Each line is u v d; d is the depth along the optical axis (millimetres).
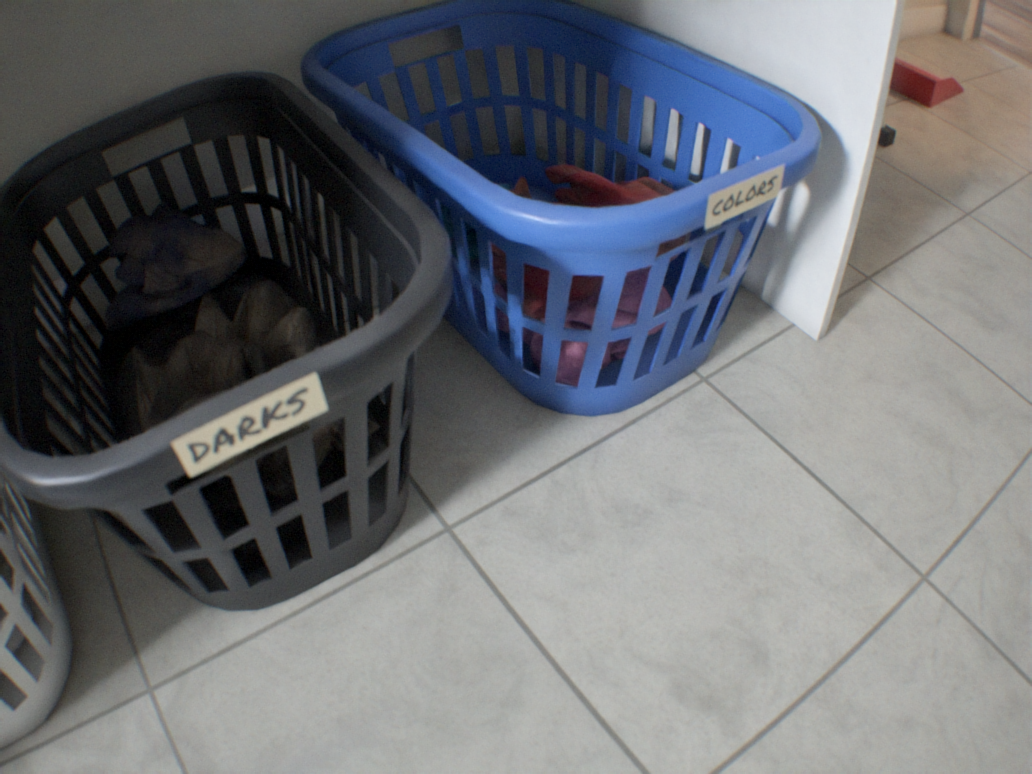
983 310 851
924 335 818
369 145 726
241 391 399
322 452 593
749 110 687
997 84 1431
